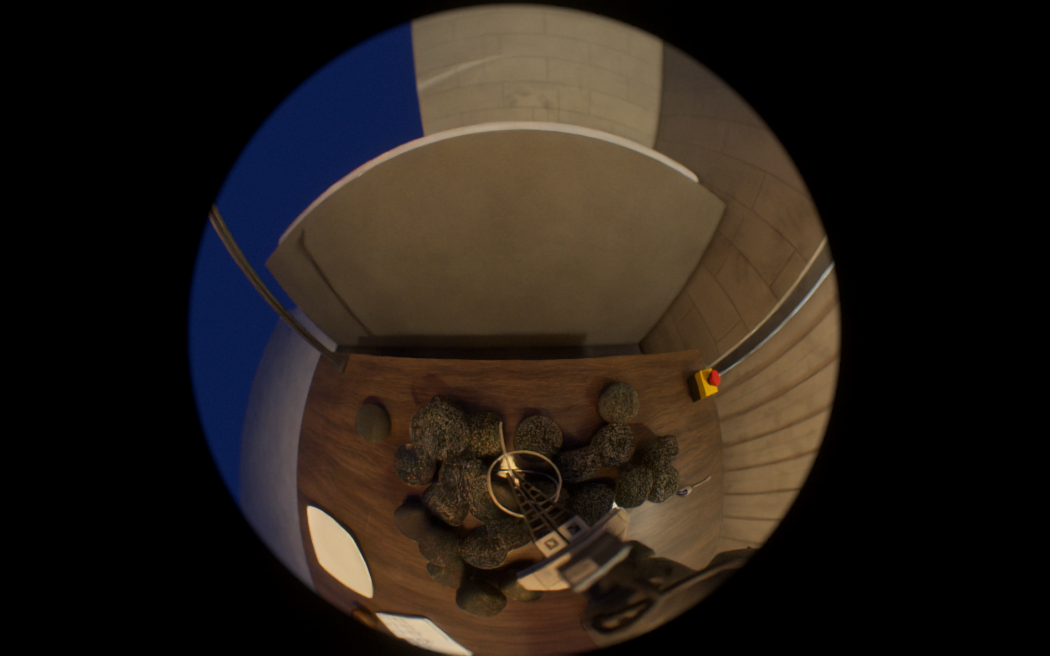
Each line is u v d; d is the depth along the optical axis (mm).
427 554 102
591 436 286
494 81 289
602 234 552
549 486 199
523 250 634
